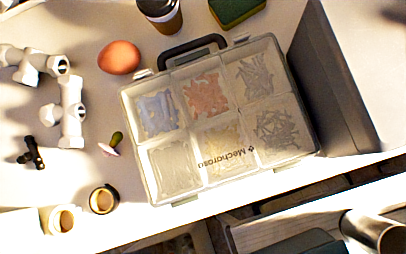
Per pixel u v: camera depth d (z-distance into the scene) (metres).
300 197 1.079
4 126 0.547
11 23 0.572
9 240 0.438
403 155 1.132
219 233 1.177
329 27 0.312
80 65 0.544
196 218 0.488
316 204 0.676
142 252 1.063
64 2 0.564
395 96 0.296
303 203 0.693
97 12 0.553
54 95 0.543
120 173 0.510
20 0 0.566
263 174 0.482
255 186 0.481
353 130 0.328
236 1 0.491
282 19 0.509
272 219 0.684
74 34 0.553
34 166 0.531
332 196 0.675
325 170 0.472
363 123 0.301
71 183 0.519
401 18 0.304
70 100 0.492
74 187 0.517
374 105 0.297
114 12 0.549
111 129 0.522
